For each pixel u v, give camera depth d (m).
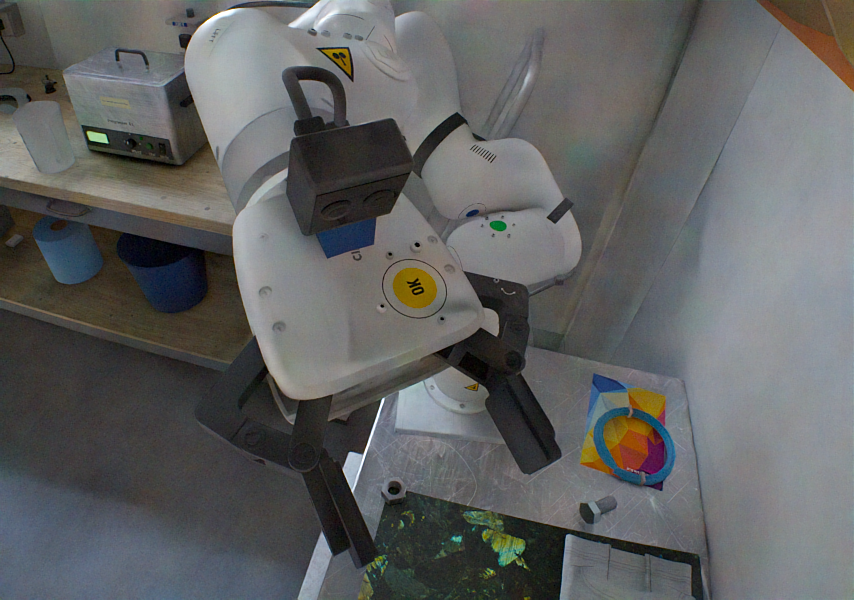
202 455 1.664
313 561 0.667
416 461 0.728
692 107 1.113
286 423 1.782
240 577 1.408
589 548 0.650
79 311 1.738
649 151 1.394
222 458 1.665
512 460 0.742
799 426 0.544
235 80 0.264
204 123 0.282
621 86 1.357
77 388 1.787
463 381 0.741
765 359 0.646
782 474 0.553
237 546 1.470
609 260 1.592
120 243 1.658
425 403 0.780
